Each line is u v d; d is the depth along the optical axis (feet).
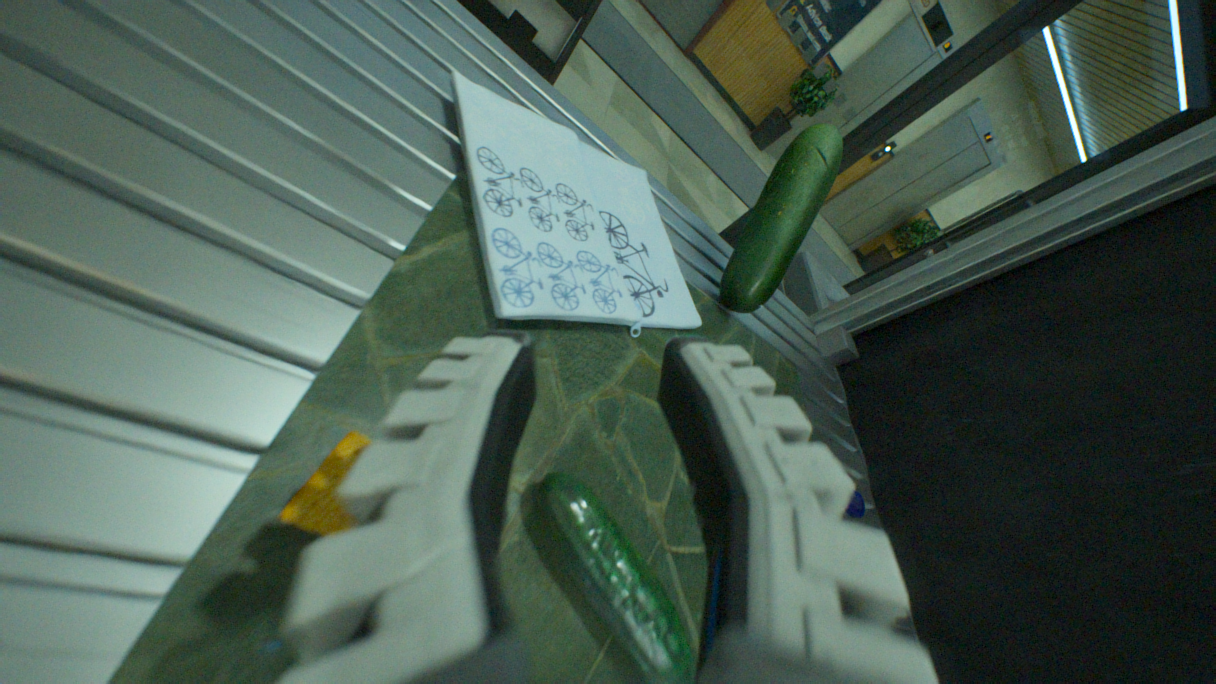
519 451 0.585
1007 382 1.258
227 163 0.514
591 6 4.914
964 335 1.437
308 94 0.614
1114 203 1.147
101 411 0.366
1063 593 0.996
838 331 1.705
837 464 0.199
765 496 0.180
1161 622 0.866
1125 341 1.086
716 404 0.248
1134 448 0.988
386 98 0.743
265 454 0.399
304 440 0.425
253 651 0.338
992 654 1.043
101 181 0.421
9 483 0.296
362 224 0.581
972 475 1.221
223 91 0.546
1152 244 1.131
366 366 0.498
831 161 1.060
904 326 1.634
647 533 0.675
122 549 0.319
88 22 0.459
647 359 0.887
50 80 0.414
